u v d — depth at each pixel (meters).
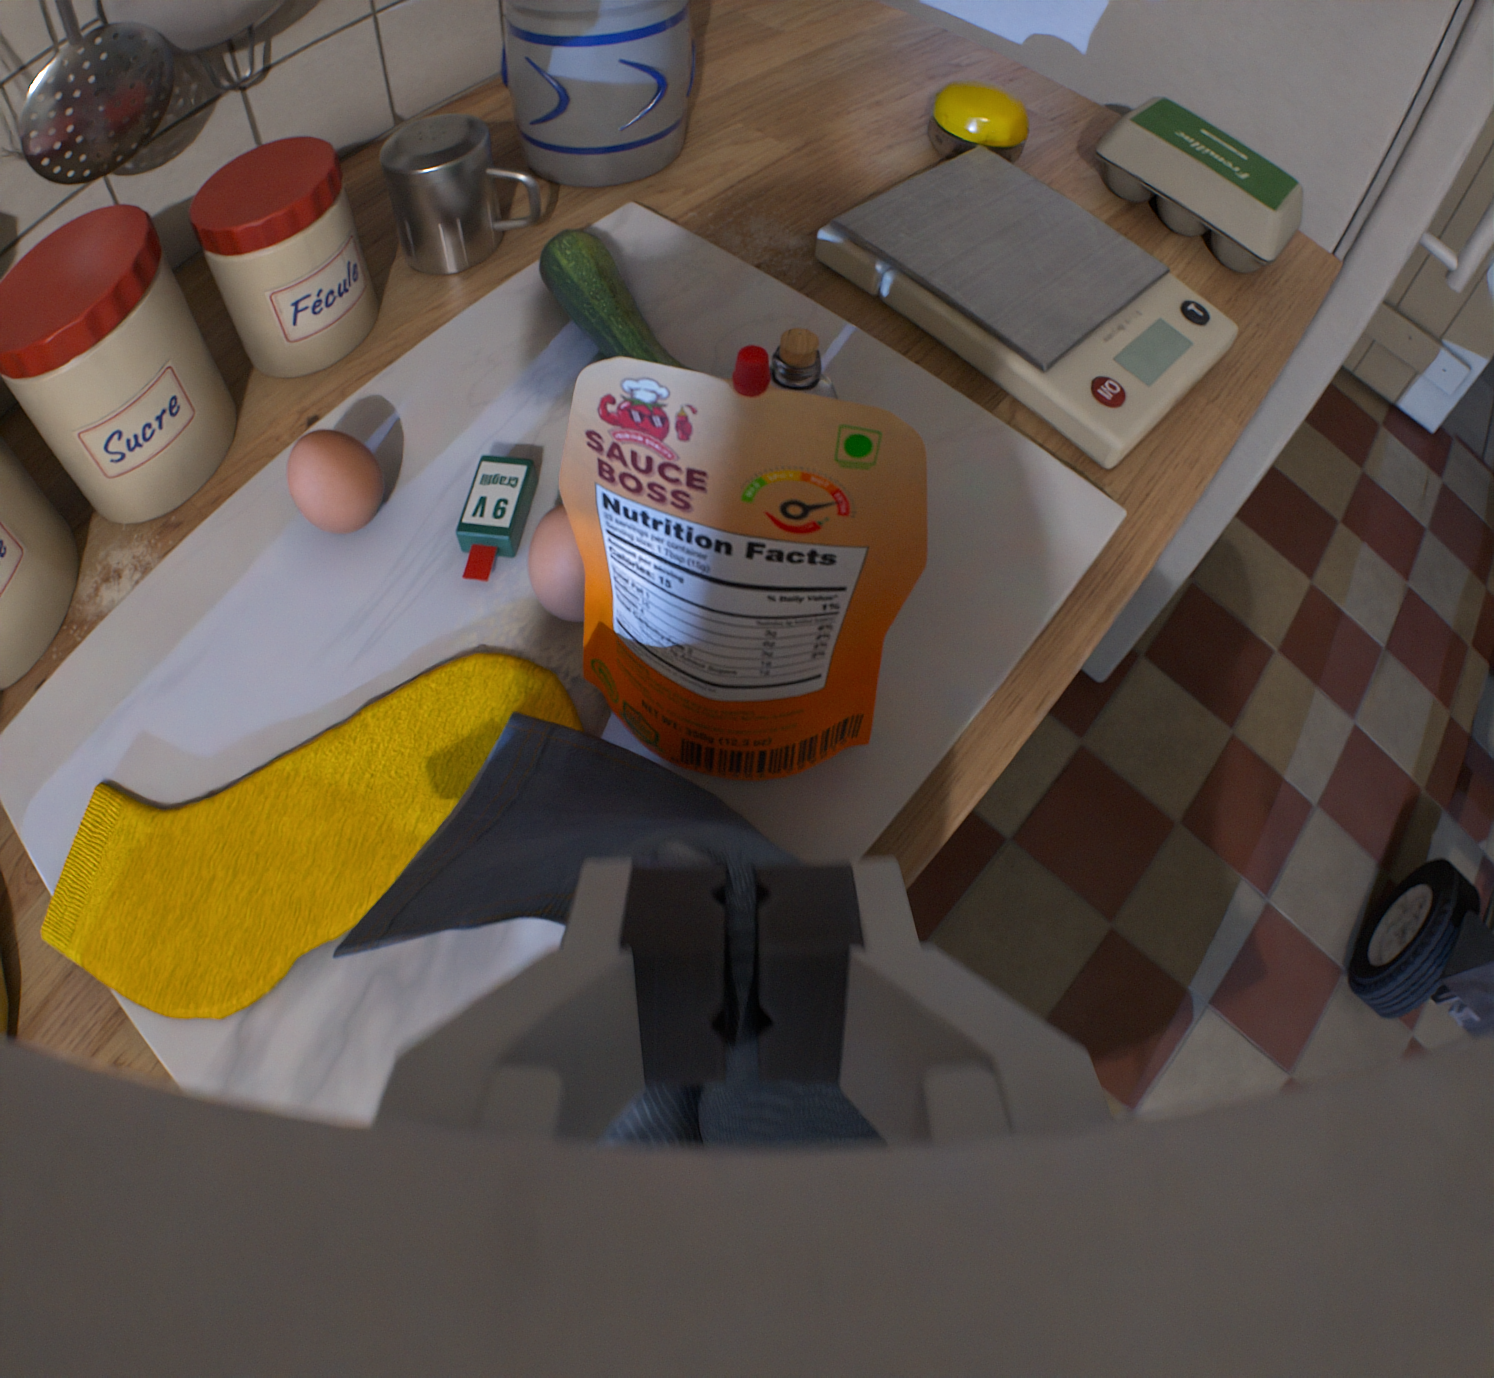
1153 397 0.487
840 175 0.601
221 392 0.463
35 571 0.396
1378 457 1.737
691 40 0.529
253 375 0.505
